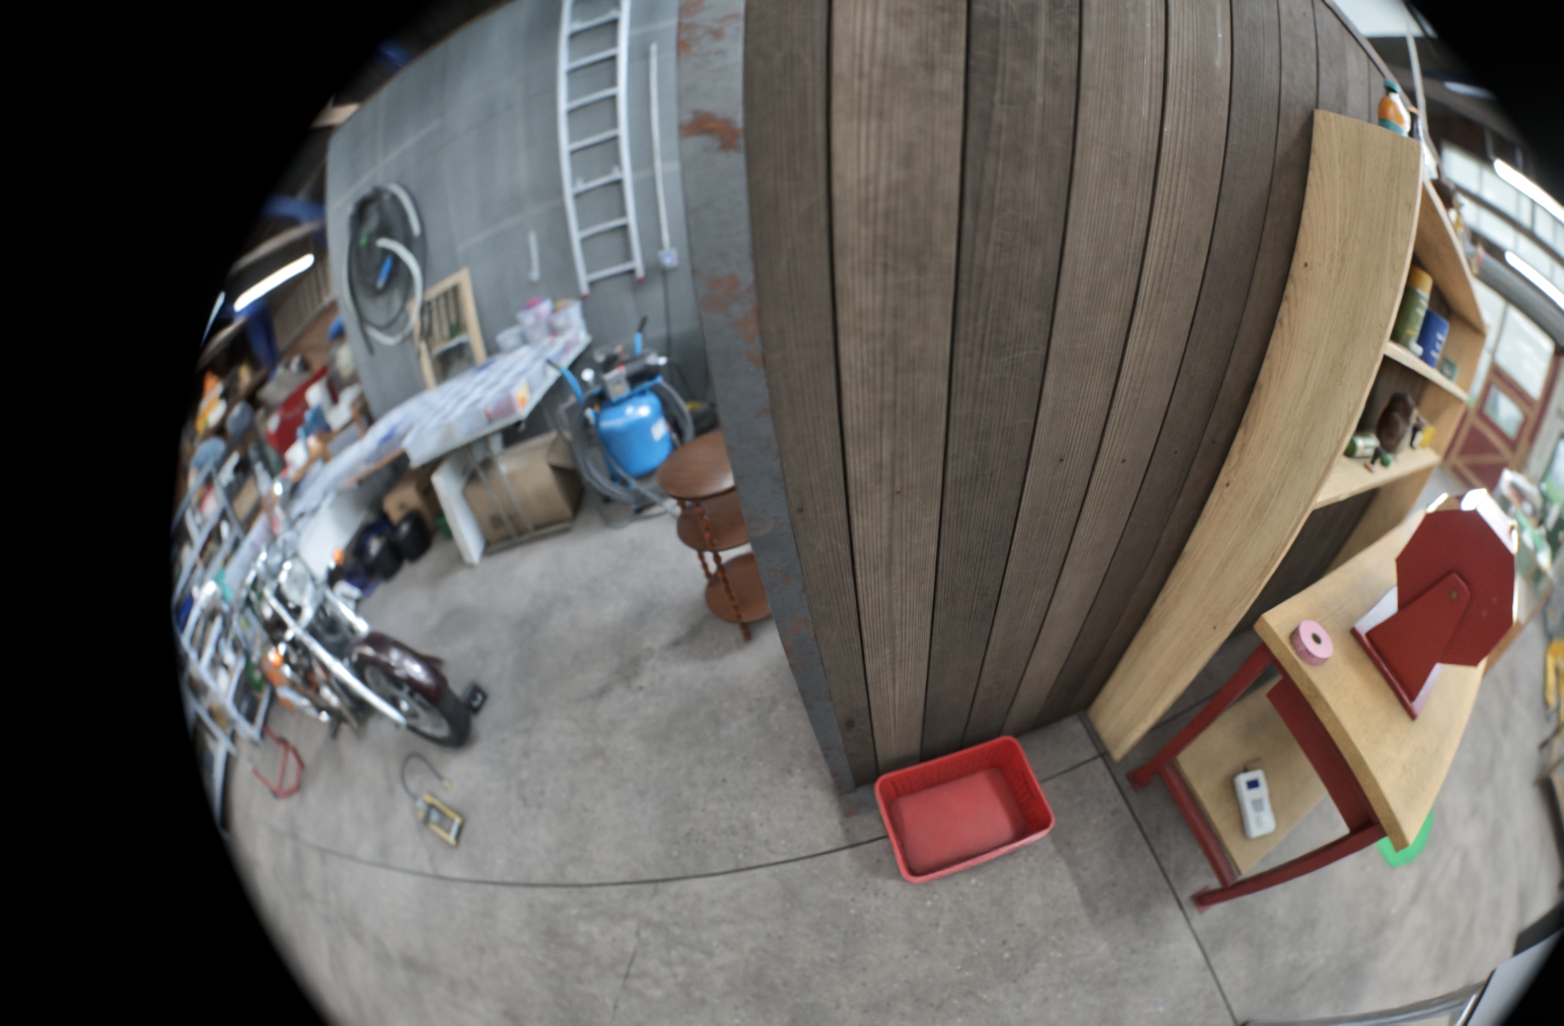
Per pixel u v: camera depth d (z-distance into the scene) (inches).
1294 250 17.13
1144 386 21.87
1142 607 40.00
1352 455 27.43
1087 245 15.60
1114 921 36.72
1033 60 9.32
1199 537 33.13
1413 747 18.14
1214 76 9.36
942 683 36.31
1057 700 48.38
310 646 20.72
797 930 36.63
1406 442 28.37
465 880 30.36
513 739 46.97
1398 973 17.73
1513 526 12.32
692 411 101.04
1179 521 32.19
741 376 15.37
